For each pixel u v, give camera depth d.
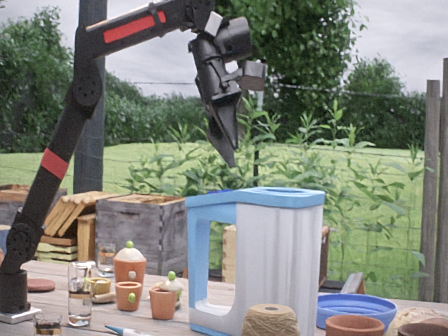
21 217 1.424
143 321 1.483
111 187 14.134
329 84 47.792
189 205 1.424
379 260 7.729
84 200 4.198
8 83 25.624
